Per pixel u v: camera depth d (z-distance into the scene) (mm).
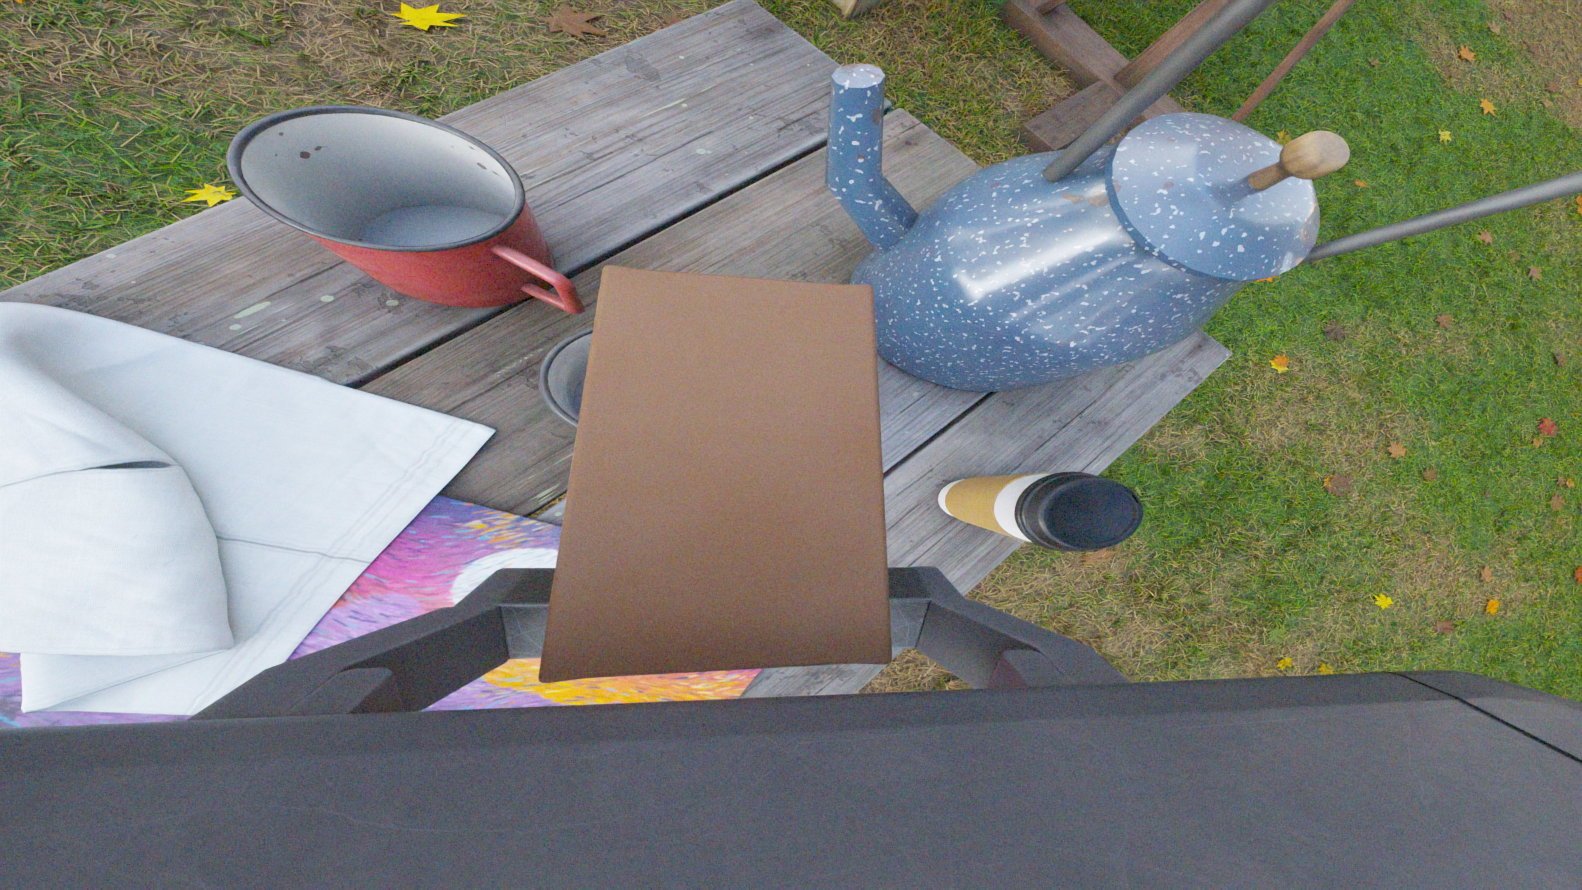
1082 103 1068
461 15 769
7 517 205
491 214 269
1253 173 188
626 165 296
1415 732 52
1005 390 345
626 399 83
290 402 243
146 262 233
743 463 83
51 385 201
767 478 83
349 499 246
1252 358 1213
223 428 234
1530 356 1592
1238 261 197
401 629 70
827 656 76
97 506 208
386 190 240
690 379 87
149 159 661
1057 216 207
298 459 241
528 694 266
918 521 339
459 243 198
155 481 213
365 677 59
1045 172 206
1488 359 1517
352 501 246
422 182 241
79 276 226
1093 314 229
